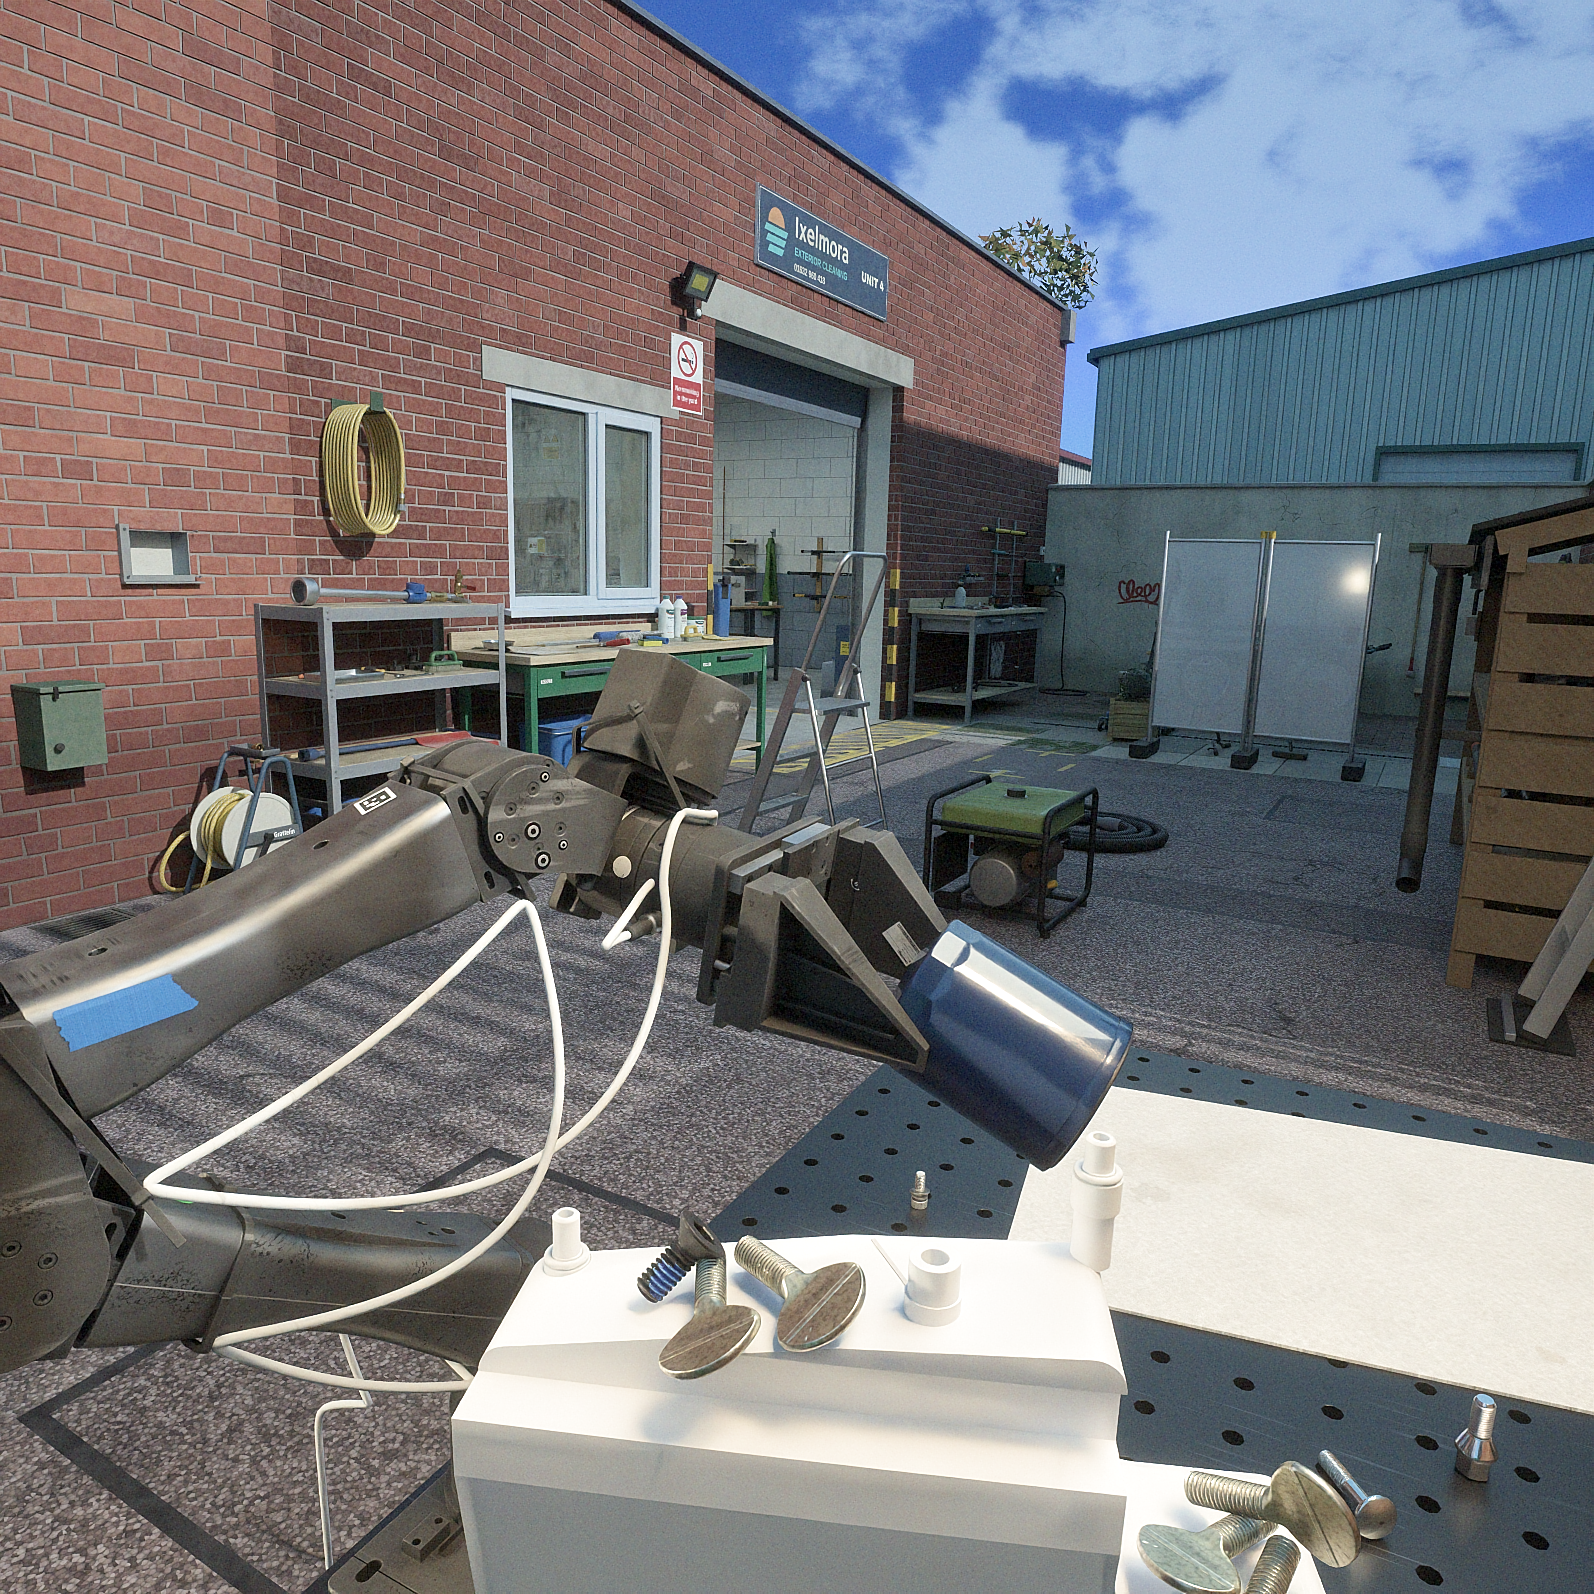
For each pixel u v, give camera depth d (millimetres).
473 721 5243
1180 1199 906
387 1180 2214
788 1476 193
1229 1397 689
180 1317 427
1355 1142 1005
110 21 3508
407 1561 548
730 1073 2729
